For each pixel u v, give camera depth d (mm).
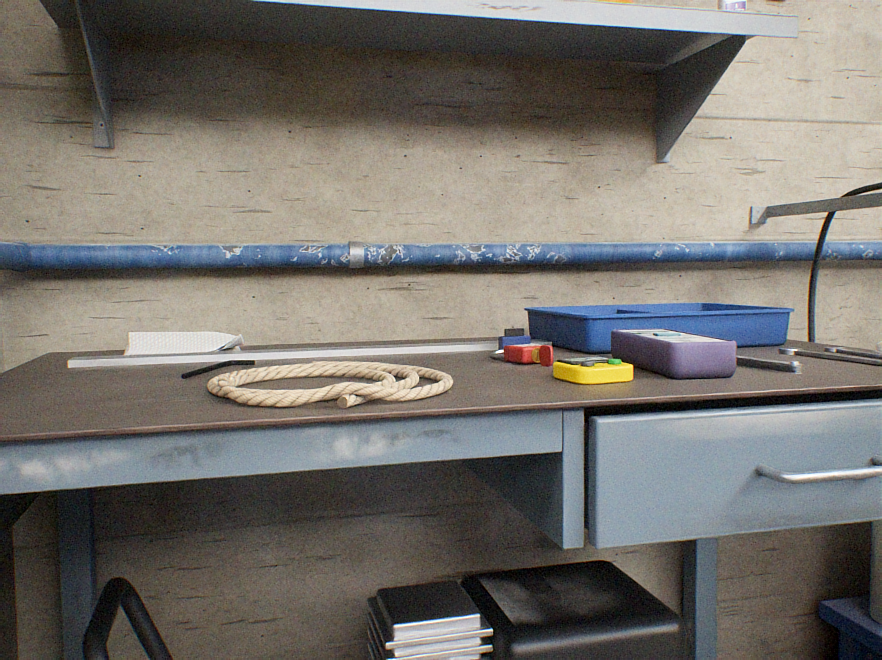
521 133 1248
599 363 758
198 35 1108
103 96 1022
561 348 1052
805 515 709
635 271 1315
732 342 756
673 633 874
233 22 1051
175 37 1111
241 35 1110
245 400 632
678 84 1235
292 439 603
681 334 849
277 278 1169
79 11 887
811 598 1449
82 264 1058
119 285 1115
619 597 930
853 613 1338
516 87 1241
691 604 1322
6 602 1068
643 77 1294
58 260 1047
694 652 1318
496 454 646
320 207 1178
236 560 1184
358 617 1237
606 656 854
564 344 1034
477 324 1252
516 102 1242
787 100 1364
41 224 1085
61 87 1080
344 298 1196
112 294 1114
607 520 660
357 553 1230
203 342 1057
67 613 1063
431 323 1233
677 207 1326
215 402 656
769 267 1378
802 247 1333
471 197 1235
